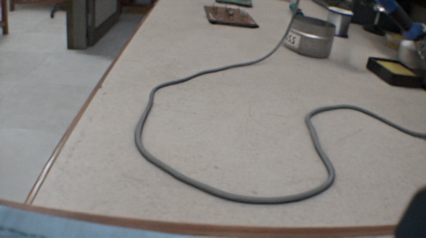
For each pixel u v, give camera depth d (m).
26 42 2.816
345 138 0.277
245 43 0.496
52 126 1.658
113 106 0.281
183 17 0.608
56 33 3.115
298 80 0.386
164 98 0.305
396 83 0.416
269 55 0.416
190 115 0.282
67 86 2.088
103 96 0.295
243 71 0.389
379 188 0.219
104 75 0.338
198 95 0.318
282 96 0.339
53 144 1.523
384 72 0.427
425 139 0.294
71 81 2.161
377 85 0.412
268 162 0.235
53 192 0.182
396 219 0.191
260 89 0.348
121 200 0.185
